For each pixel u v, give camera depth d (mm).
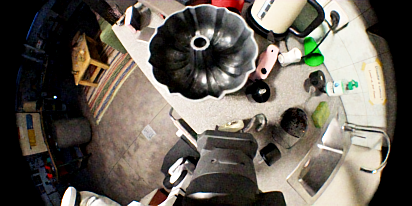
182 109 316
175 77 309
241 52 284
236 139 189
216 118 312
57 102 1251
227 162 110
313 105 303
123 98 1249
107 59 1289
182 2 271
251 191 78
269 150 257
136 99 1242
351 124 232
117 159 1211
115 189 1184
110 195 1177
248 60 249
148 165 1196
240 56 293
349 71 189
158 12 298
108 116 1246
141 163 1200
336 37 175
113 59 1282
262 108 309
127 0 307
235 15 226
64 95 1329
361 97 160
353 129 209
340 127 287
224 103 313
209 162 118
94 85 1205
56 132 520
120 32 340
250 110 310
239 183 84
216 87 299
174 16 240
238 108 311
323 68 307
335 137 332
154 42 243
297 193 283
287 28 258
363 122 164
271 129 305
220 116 312
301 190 281
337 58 223
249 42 234
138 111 1234
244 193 74
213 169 104
